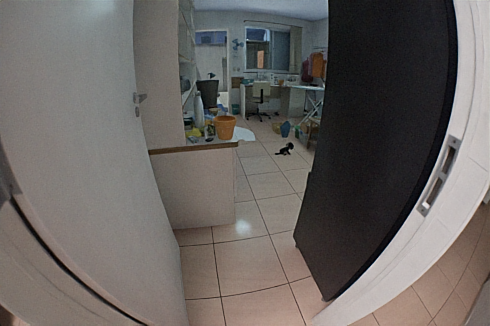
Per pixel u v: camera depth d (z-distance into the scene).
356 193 0.600
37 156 0.140
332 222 0.755
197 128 1.264
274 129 3.307
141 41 0.719
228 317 0.770
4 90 0.064
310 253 0.957
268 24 3.626
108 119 0.404
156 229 0.733
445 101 0.237
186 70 1.758
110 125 0.417
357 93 0.541
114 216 0.370
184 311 0.731
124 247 0.377
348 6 0.442
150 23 0.684
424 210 0.254
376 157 0.495
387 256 0.346
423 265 0.225
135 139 0.643
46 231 0.135
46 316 0.071
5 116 0.074
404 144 0.380
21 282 0.061
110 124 0.417
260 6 2.979
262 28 3.687
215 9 3.148
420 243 0.250
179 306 0.682
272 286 0.953
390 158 0.437
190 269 1.052
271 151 2.634
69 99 0.221
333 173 0.741
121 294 0.271
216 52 7.270
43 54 0.124
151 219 0.694
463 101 0.144
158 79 0.839
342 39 0.539
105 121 0.385
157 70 0.815
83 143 0.276
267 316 0.773
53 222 0.153
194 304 0.829
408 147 0.367
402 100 0.363
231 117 1.135
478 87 0.098
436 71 0.230
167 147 1.025
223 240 1.291
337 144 0.698
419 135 0.326
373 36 0.396
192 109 1.817
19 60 0.077
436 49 0.206
